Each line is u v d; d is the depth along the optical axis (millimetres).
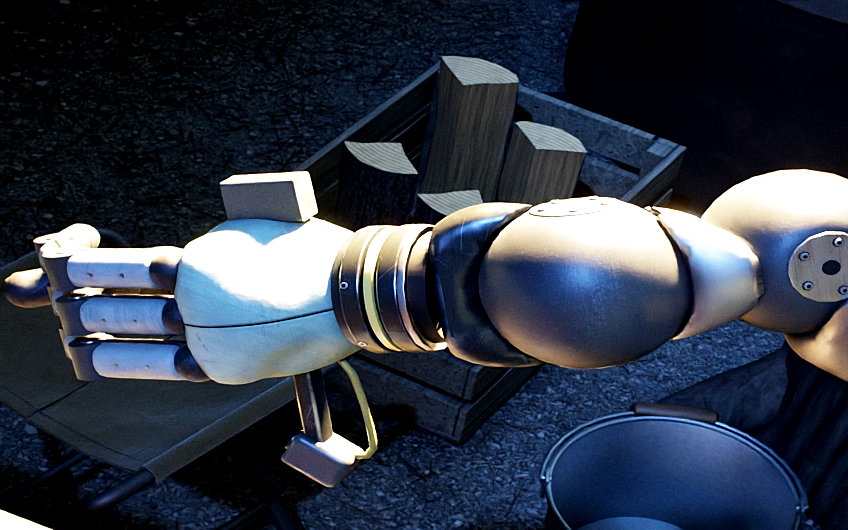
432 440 2432
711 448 2229
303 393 832
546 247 750
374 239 794
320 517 2319
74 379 1977
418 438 2433
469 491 2374
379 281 780
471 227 777
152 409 1949
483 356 791
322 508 2332
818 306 764
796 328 778
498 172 2574
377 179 2340
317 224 811
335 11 3109
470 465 2407
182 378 820
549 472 2123
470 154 2534
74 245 845
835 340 771
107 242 2104
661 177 2519
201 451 1872
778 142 2660
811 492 2376
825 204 761
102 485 2322
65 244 843
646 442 2238
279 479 2360
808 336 784
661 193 2592
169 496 2323
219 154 2812
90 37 2993
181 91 2914
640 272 746
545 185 2450
